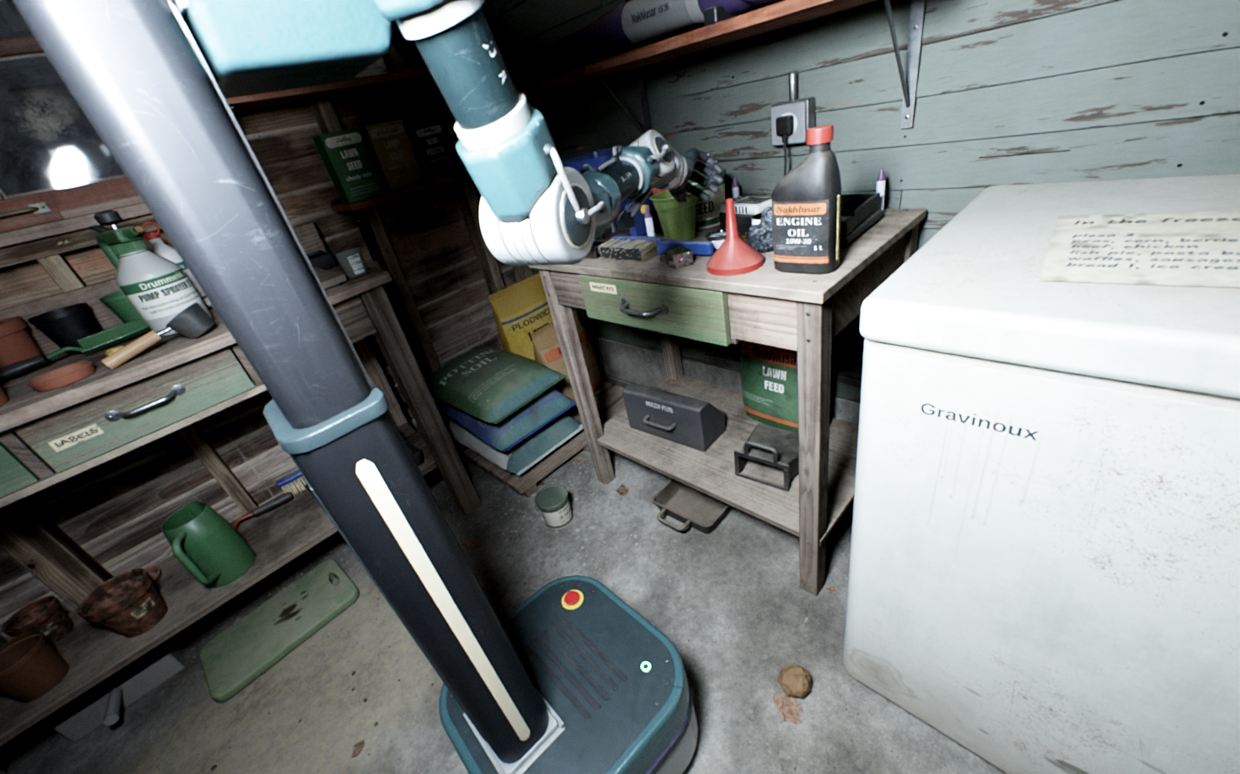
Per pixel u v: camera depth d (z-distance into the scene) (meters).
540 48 1.603
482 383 1.717
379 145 1.587
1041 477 0.552
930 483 0.653
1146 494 0.492
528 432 1.708
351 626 1.399
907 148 1.038
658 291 1.045
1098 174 0.857
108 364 1.005
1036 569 0.608
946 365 0.565
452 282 2.115
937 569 0.712
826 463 1.013
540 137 0.437
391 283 1.890
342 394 0.475
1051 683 0.673
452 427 2.005
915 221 1.010
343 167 1.520
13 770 1.225
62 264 1.265
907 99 0.970
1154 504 0.492
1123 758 0.654
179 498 1.621
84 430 1.004
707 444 1.453
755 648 1.120
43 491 1.404
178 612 1.286
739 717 1.005
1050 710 0.696
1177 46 0.739
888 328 0.588
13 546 1.323
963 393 0.567
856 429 1.404
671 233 1.169
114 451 1.043
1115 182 0.768
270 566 1.368
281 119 1.576
